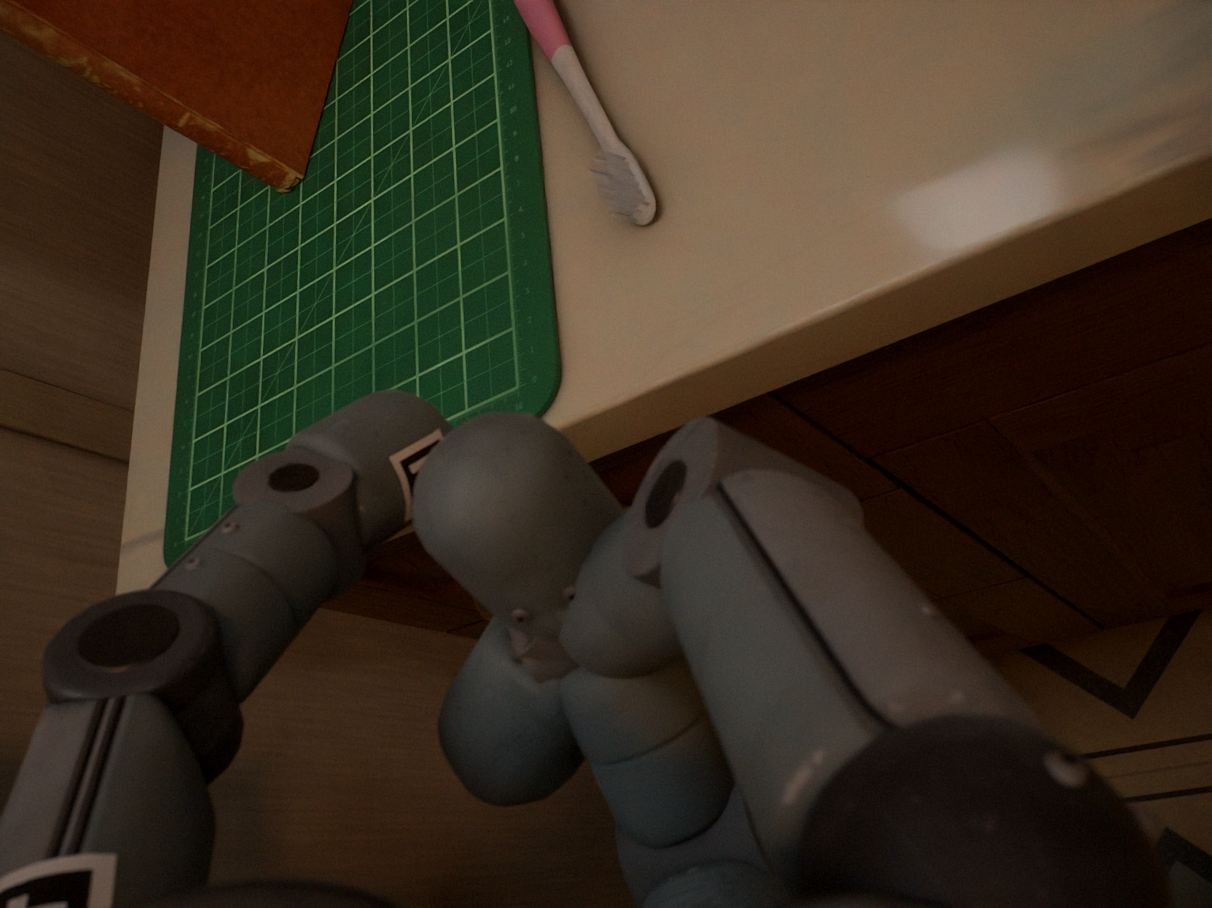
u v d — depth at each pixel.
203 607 0.140
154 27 0.434
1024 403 0.429
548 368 0.360
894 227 0.297
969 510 0.550
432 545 0.135
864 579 0.087
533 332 0.370
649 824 0.148
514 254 0.388
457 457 0.133
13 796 0.117
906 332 0.317
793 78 0.335
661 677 0.147
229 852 0.591
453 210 0.418
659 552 0.115
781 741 0.074
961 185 0.288
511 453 0.132
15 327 0.585
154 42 0.434
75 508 0.580
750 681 0.082
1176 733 0.924
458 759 0.158
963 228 0.284
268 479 0.168
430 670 0.772
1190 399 0.444
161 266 0.566
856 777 0.066
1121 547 0.660
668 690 0.147
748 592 0.091
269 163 0.482
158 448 0.512
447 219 0.419
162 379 0.529
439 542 0.133
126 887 0.106
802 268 0.312
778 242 0.320
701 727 0.149
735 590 0.093
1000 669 1.029
